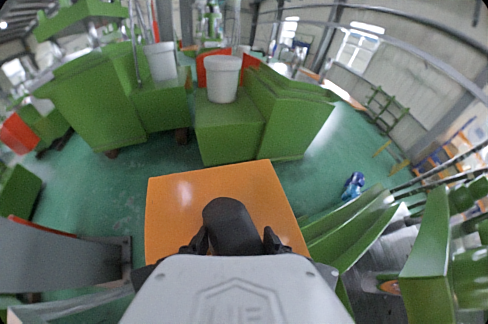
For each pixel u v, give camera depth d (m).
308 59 4.851
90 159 0.958
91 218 0.638
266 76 0.836
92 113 0.631
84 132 0.695
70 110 0.488
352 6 1.760
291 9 4.262
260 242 0.117
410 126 1.859
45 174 0.624
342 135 1.885
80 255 0.266
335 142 1.706
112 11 0.327
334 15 2.430
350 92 3.505
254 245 0.113
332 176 1.286
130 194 0.865
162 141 1.271
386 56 1.830
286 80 0.719
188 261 0.059
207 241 0.127
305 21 3.467
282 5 4.535
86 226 0.583
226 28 8.132
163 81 0.908
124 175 0.953
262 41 8.218
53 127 0.707
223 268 0.057
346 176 1.318
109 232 0.636
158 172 1.042
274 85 0.725
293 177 1.210
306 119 0.894
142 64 0.863
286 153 1.238
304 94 0.737
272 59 6.002
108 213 0.717
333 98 0.887
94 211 0.681
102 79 0.504
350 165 1.451
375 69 2.333
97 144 0.861
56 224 0.445
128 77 0.678
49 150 0.828
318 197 1.104
